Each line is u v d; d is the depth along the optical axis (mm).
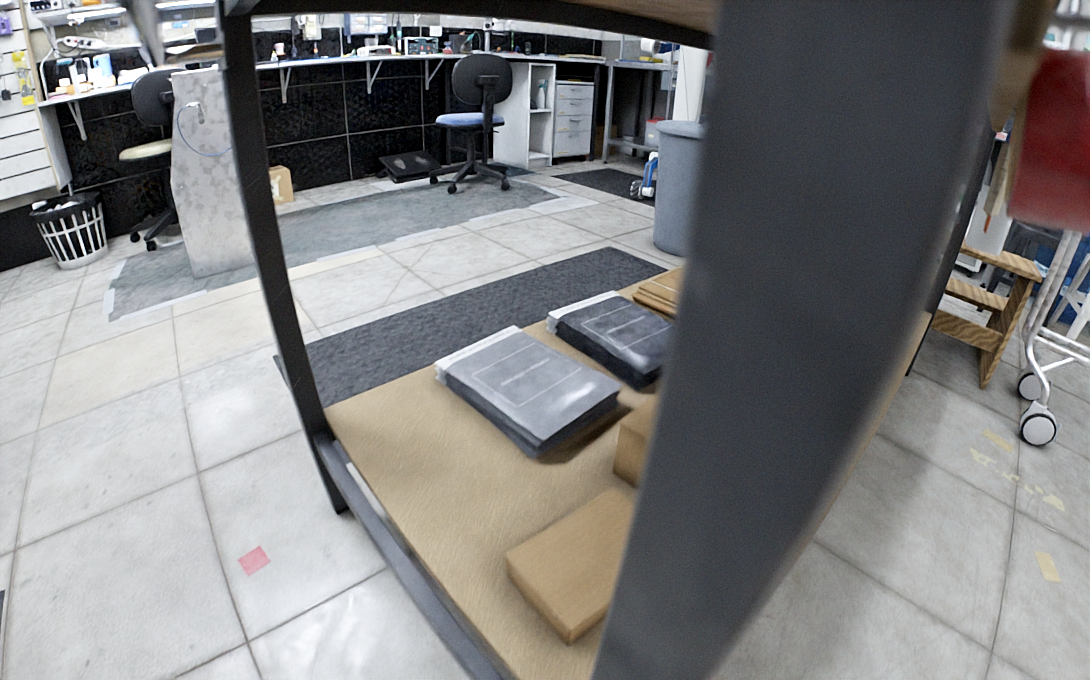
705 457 91
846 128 54
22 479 743
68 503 725
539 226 2338
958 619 631
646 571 119
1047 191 170
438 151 3542
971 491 895
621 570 128
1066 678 488
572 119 3597
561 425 704
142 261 1873
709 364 84
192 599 626
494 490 642
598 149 4205
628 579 126
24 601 525
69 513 706
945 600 668
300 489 874
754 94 61
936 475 948
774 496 81
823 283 63
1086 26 88
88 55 1714
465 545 560
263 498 840
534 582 475
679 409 93
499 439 732
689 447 94
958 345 1509
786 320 70
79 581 592
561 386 779
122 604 582
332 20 2580
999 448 1016
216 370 1191
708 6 634
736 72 62
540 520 601
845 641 631
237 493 841
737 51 61
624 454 646
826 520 858
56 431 892
